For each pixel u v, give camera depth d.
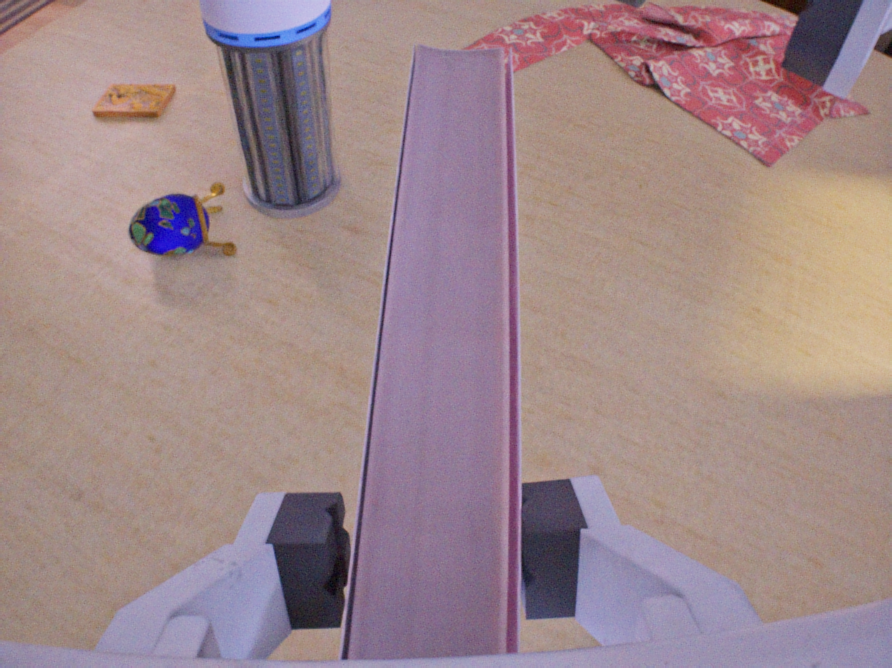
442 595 0.089
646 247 0.402
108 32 0.536
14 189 0.407
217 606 0.080
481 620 0.087
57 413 0.310
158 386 0.324
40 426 0.305
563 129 0.471
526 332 0.357
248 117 0.341
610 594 0.084
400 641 0.086
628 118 0.486
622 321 0.365
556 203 0.421
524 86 0.502
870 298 0.390
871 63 0.604
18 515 0.276
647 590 0.076
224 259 0.377
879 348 0.365
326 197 0.400
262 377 0.331
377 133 0.454
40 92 0.478
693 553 0.286
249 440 0.309
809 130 0.499
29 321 0.343
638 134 0.474
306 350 0.342
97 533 0.276
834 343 0.365
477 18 0.568
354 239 0.391
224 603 0.081
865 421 0.333
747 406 0.336
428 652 0.085
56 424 0.306
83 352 0.333
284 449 0.308
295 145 0.358
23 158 0.427
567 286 0.379
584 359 0.348
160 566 0.270
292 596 0.092
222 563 0.084
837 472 0.313
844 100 0.540
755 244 0.412
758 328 0.369
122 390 0.321
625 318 0.367
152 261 0.373
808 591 0.275
